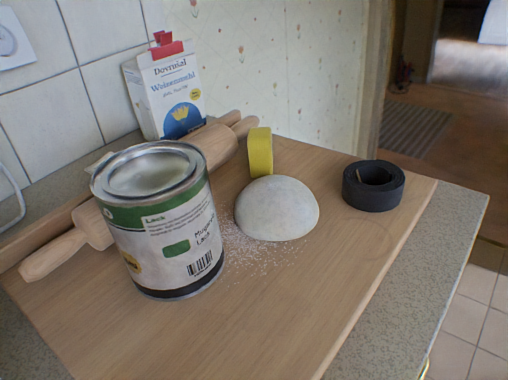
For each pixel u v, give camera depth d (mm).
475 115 2625
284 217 370
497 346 1179
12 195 542
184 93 611
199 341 300
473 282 1410
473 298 1348
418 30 2991
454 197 455
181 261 309
